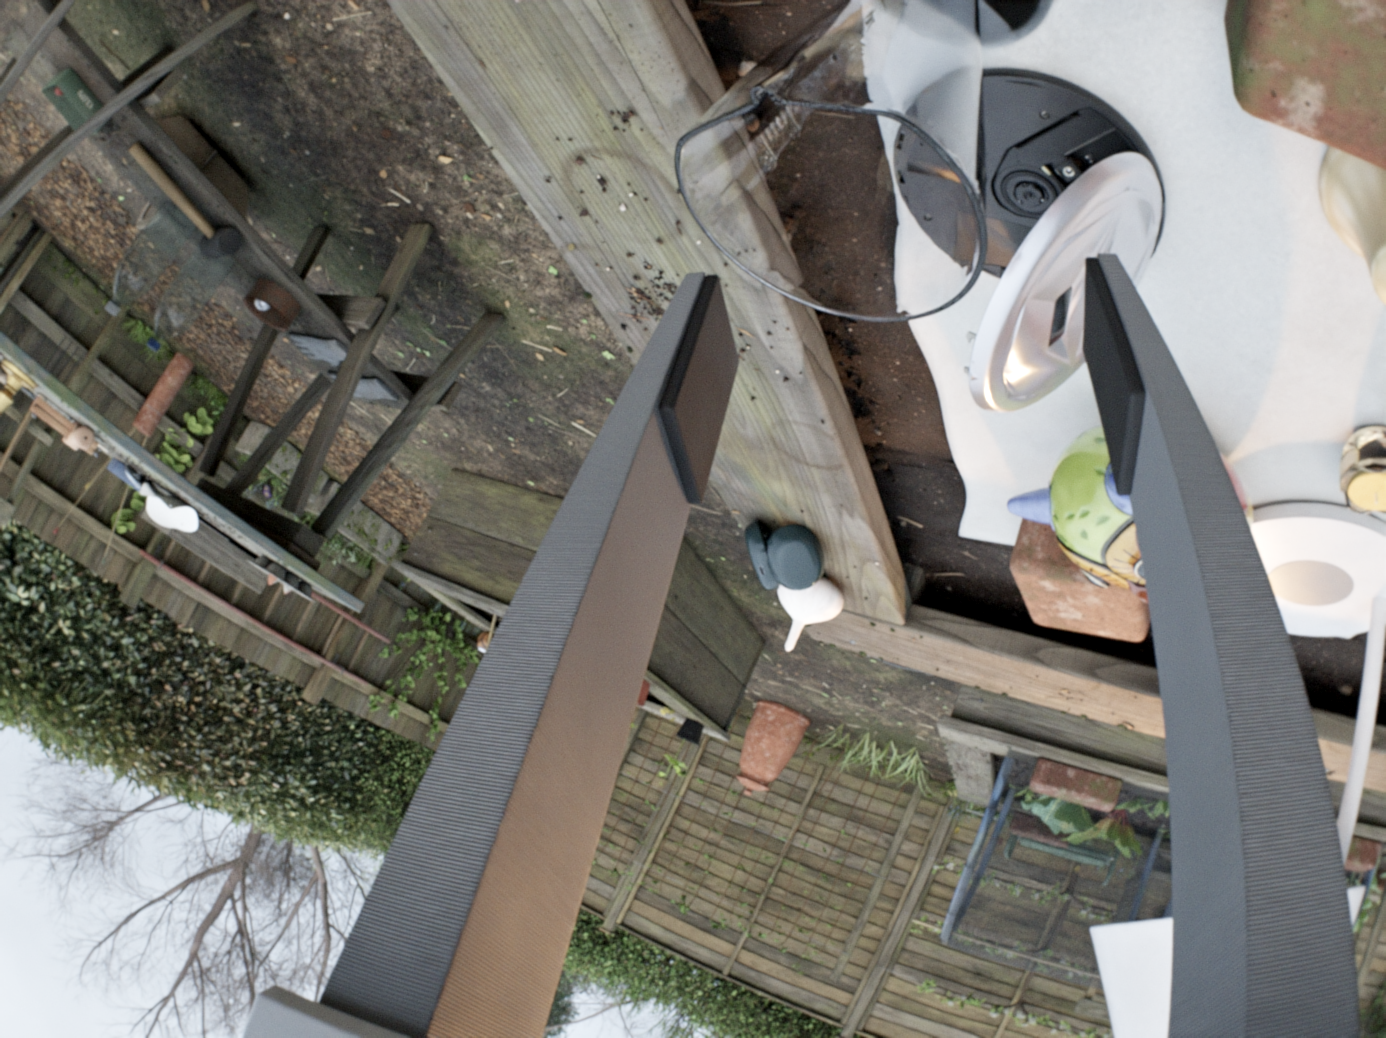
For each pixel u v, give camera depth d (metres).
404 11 0.321
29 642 4.674
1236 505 0.069
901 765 4.951
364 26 1.215
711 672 3.376
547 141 0.375
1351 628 0.481
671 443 0.107
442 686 6.545
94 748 5.301
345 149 1.610
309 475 1.645
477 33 0.321
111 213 2.556
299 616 5.221
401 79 1.325
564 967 6.488
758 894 5.358
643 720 6.119
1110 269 0.102
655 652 2.958
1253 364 0.364
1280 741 0.051
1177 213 0.315
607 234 0.426
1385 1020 2.922
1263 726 0.052
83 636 4.971
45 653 4.713
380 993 0.055
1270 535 0.448
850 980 4.813
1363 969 1.162
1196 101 0.258
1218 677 0.058
